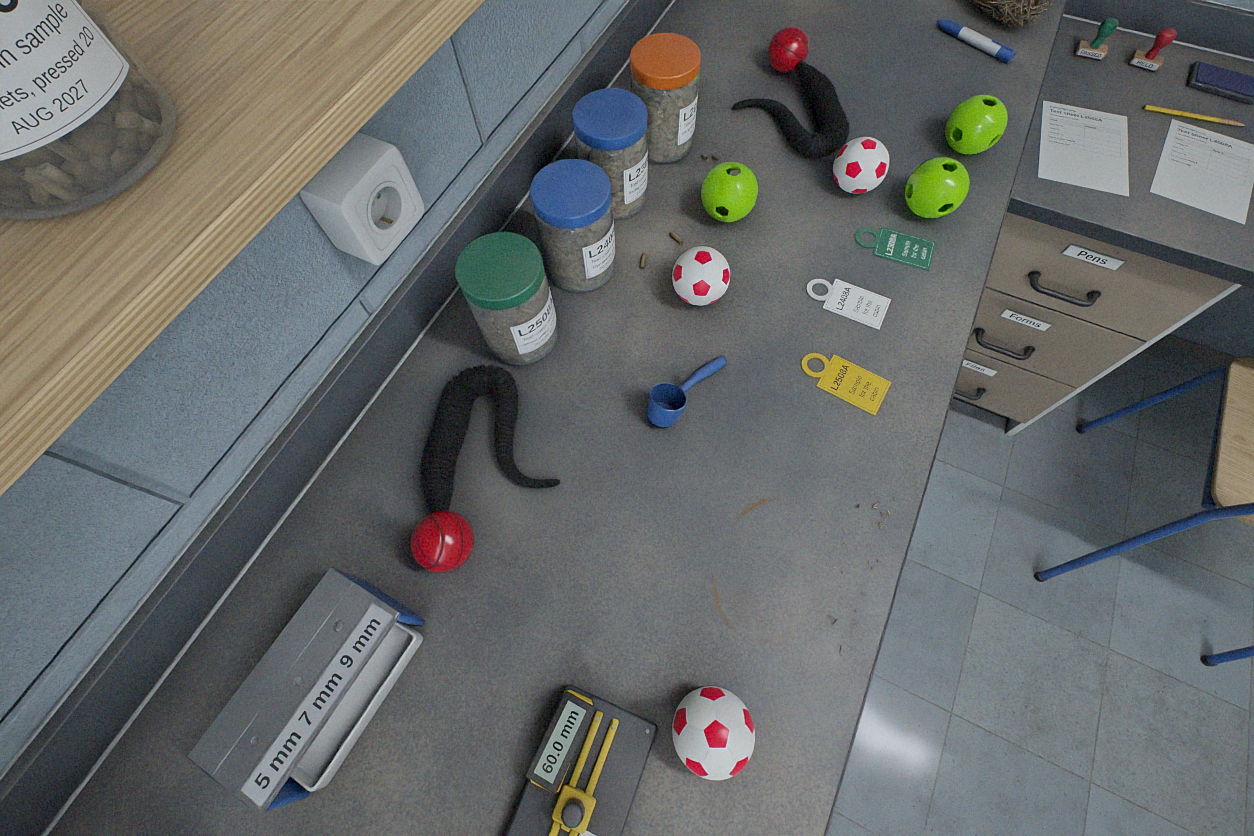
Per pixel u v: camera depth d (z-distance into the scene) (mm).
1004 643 1368
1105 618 1387
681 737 469
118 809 503
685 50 721
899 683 1337
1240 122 1056
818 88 839
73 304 216
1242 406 1121
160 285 222
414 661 548
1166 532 1118
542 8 697
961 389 1495
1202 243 939
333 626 498
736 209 726
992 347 1278
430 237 677
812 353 681
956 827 1218
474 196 708
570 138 845
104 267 223
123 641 496
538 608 567
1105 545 1460
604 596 570
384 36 281
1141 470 1542
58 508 417
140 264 223
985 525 1489
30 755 460
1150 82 1107
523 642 554
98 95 216
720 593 569
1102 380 1659
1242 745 1270
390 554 592
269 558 593
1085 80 1113
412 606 570
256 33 285
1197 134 1044
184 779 511
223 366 494
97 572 464
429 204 652
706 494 612
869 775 1261
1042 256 1082
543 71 752
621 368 680
